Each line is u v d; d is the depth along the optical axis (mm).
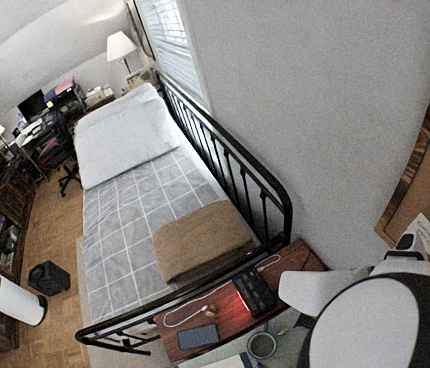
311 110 470
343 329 84
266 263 783
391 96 262
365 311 82
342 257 606
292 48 415
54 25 1971
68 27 2166
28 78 2537
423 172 246
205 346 622
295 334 570
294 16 353
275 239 820
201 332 651
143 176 1579
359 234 487
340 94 364
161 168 1593
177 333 662
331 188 532
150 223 1271
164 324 698
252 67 605
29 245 2171
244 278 701
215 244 897
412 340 54
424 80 194
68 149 2386
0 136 2675
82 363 1180
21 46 1889
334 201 542
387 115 286
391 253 197
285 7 357
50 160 2278
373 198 397
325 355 81
